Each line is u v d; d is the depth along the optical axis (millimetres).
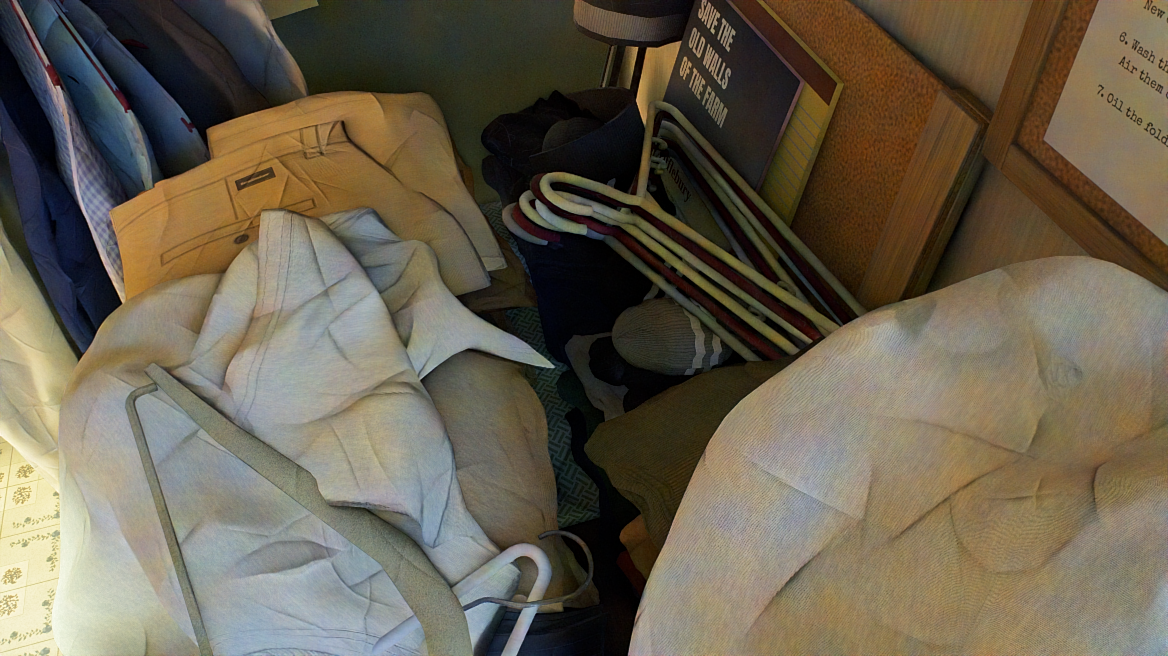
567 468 818
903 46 702
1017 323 393
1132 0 483
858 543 396
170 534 554
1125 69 497
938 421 383
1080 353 388
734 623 404
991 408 378
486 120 1337
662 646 416
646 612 422
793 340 747
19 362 1044
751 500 406
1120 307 399
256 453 585
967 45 633
